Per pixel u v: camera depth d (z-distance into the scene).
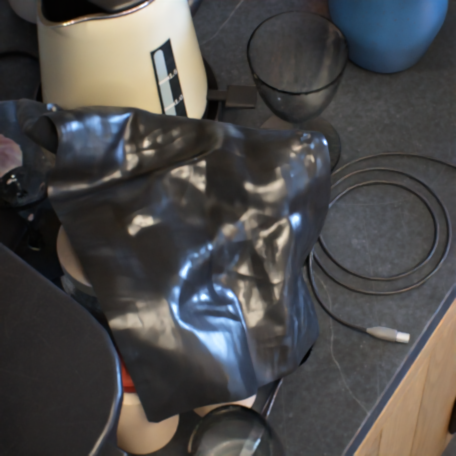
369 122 1.278
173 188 1.053
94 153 1.065
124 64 1.114
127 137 1.096
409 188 1.234
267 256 1.063
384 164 1.252
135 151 1.095
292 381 1.132
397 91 1.299
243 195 1.055
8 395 0.773
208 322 1.022
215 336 1.019
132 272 1.006
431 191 1.233
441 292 1.179
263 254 1.062
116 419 0.770
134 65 1.119
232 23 1.343
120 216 1.031
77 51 1.103
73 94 1.149
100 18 1.071
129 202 1.037
